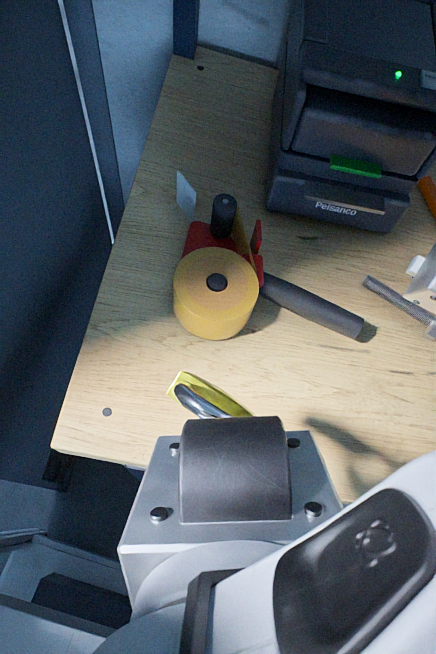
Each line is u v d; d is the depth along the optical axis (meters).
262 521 0.116
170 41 0.646
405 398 0.488
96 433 0.418
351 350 0.497
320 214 0.531
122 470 1.277
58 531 1.194
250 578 0.072
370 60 0.413
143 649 0.073
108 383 0.436
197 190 0.536
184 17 0.562
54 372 0.921
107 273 0.477
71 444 0.410
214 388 0.232
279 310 0.498
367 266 0.542
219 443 0.122
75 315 0.988
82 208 0.891
